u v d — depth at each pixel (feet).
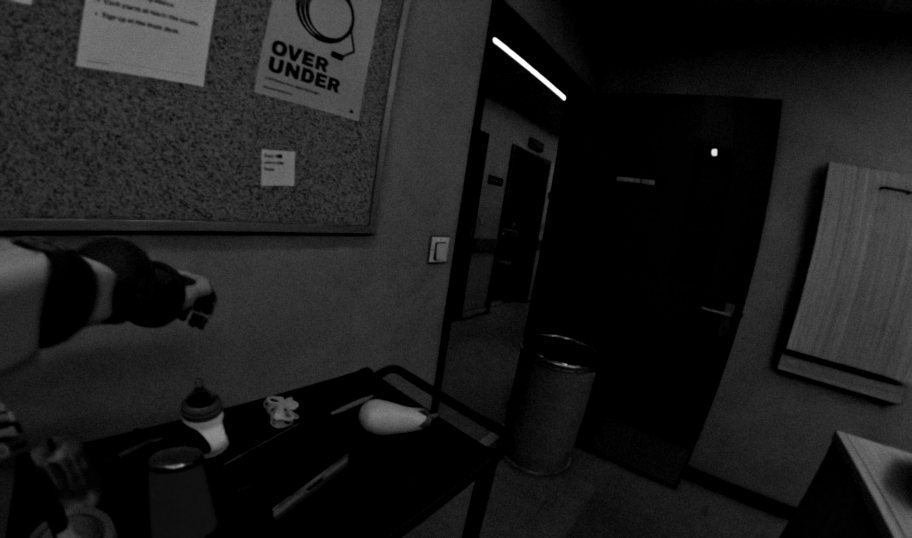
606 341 6.007
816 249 4.079
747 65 4.654
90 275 0.549
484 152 11.896
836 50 3.763
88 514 0.967
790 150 4.392
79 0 1.127
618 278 5.850
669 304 5.314
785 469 4.410
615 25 5.998
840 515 1.606
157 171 1.672
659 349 5.420
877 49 3.378
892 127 3.404
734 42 4.730
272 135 2.166
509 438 2.438
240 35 1.819
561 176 6.618
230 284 2.202
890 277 3.421
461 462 2.088
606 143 5.865
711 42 4.965
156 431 1.575
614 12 5.709
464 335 11.450
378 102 2.756
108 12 1.248
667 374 5.332
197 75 1.702
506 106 12.307
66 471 0.997
